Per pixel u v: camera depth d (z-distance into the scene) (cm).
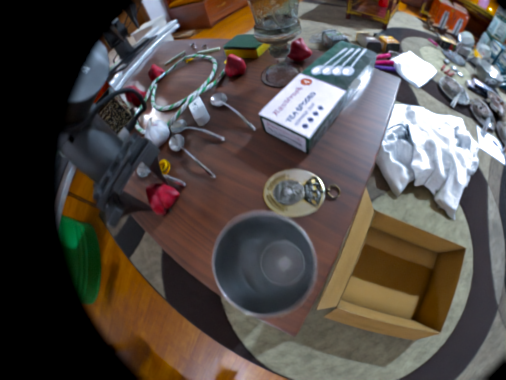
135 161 13.1
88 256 57.4
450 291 52.0
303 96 26.0
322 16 151.1
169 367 50.3
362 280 70.4
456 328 59.4
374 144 28.2
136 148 13.3
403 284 69.1
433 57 130.3
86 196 81.2
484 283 66.2
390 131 84.2
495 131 101.9
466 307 62.8
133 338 52.8
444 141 77.7
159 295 65.0
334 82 27.3
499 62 112.3
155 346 53.8
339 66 28.9
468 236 75.8
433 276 67.7
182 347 56.4
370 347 59.9
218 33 144.5
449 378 48.2
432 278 67.7
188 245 22.6
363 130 29.1
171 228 23.3
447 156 75.2
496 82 105.5
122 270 66.8
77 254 49.2
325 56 30.0
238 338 60.7
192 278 69.0
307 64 35.2
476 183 86.1
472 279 67.8
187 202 24.8
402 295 67.5
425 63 119.4
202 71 35.8
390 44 126.8
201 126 29.6
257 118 29.9
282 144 28.1
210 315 63.6
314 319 65.1
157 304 63.1
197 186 25.7
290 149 27.8
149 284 66.3
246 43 34.3
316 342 61.3
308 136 23.5
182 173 26.4
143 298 63.1
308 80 27.4
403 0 193.9
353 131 29.0
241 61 31.5
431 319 53.2
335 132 28.9
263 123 26.6
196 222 23.8
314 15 152.1
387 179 84.7
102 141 10.9
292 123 24.2
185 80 35.0
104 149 11.2
